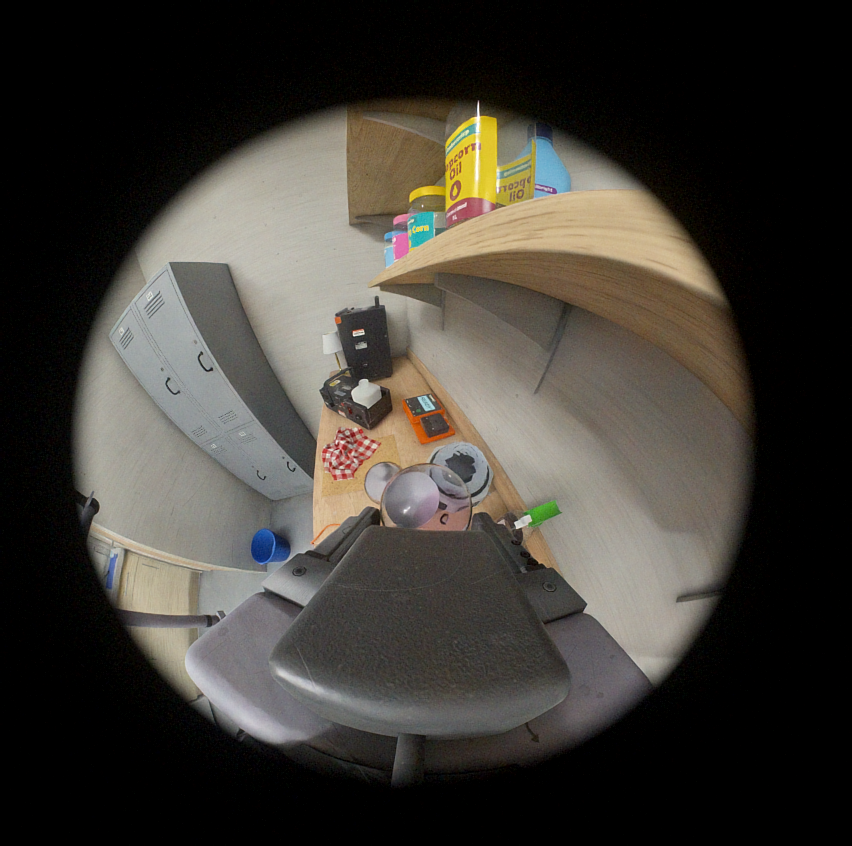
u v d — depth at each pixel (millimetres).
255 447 819
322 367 1044
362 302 814
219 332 400
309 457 1294
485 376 443
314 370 1036
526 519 226
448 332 556
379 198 262
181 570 475
